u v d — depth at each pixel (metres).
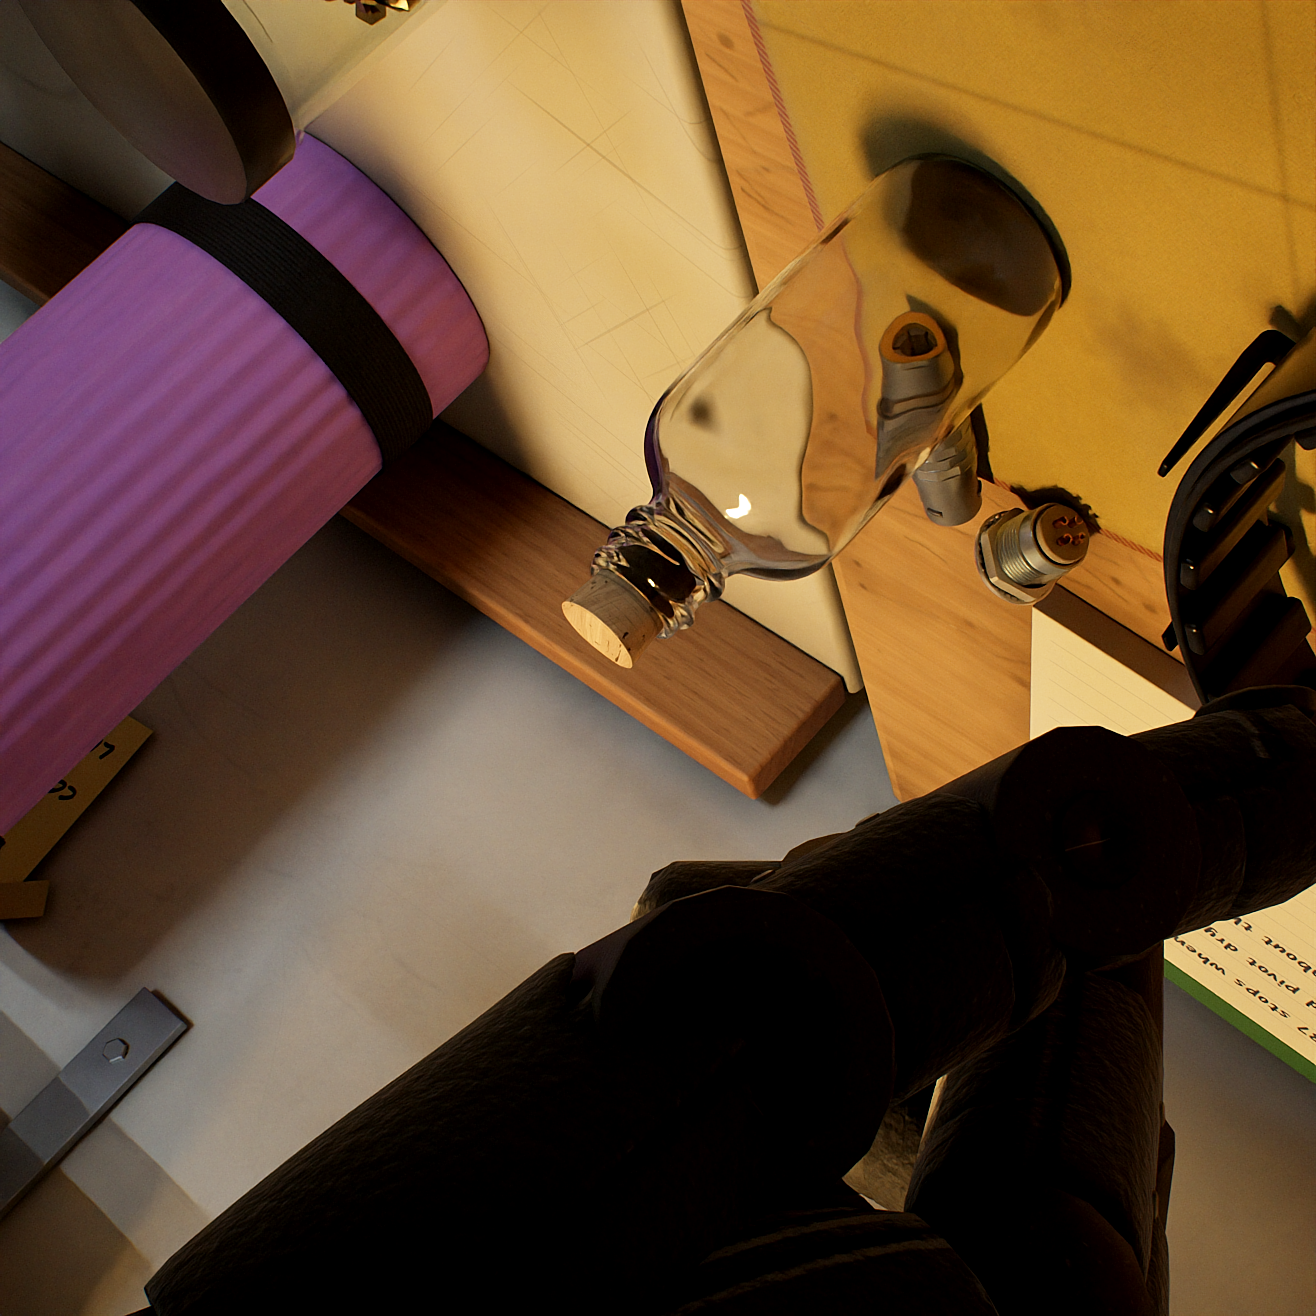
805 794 0.667
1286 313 0.335
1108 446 0.403
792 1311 0.139
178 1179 0.643
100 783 0.722
